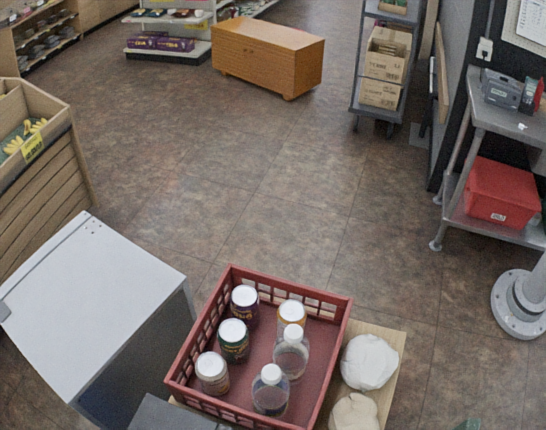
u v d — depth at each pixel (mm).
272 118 3202
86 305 937
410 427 1453
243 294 868
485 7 1663
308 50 3148
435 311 1908
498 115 1630
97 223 1152
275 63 3228
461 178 1870
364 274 2092
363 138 3025
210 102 3389
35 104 1871
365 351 831
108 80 3787
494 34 1743
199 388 814
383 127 3154
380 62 2670
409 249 2219
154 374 1057
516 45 1718
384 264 2141
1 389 1416
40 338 845
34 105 1880
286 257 2173
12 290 942
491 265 2118
